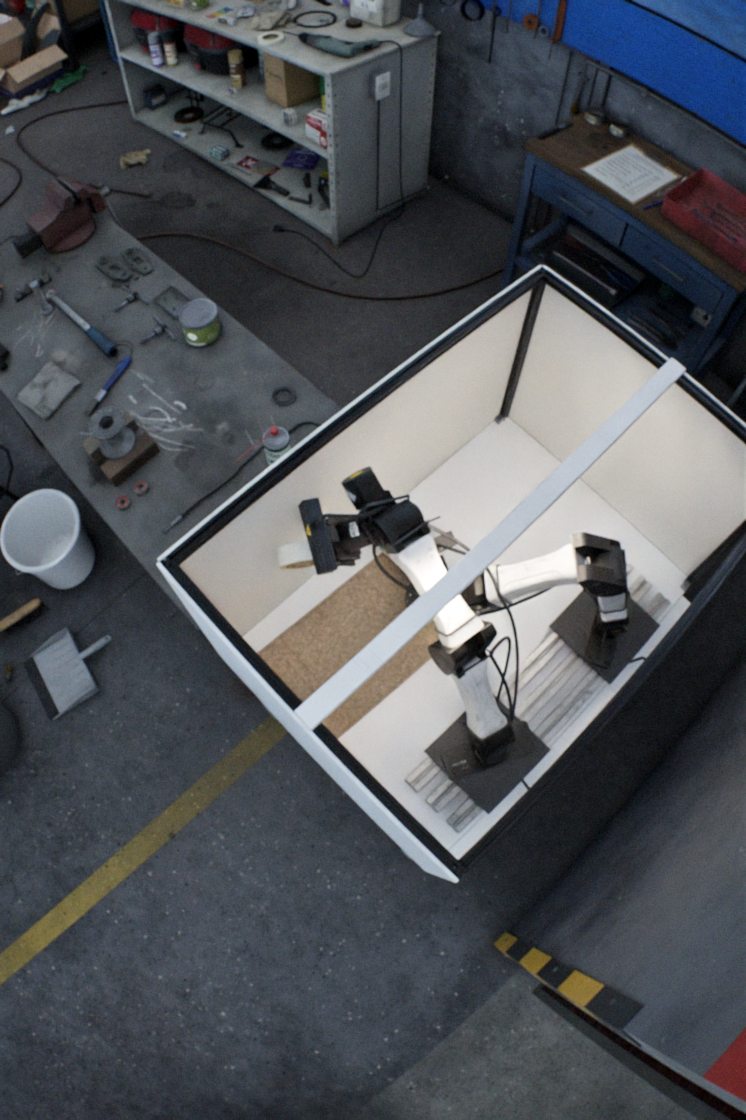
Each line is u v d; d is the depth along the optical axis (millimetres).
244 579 1438
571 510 1789
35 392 1766
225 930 2014
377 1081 1821
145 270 1932
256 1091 1798
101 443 1651
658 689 2317
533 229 3061
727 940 872
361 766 1013
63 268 1962
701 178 2085
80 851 2094
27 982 1903
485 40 2399
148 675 2331
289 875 2088
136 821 2142
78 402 1762
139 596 2438
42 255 1991
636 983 1004
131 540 1611
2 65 3882
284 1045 1867
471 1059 1849
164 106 3543
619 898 1454
